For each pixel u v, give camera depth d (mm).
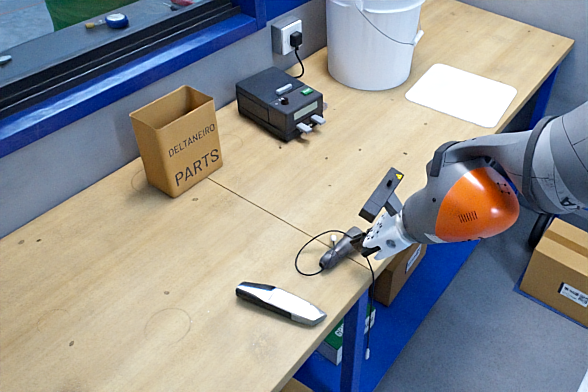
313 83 1703
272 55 1669
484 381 1973
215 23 1479
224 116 1535
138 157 1382
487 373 1998
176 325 1032
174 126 1182
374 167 1428
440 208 889
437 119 1617
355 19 1546
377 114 1609
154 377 953
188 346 1002
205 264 1145
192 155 1268
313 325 1059
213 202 1281
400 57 1662
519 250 2467
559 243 2154
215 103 1542
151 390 935
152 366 967
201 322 1042
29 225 1181
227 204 1280
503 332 2135
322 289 1124
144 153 1235
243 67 1579
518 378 1994
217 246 1184
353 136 1519
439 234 922
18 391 914
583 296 2106
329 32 1653
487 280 2322
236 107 1572
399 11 1529
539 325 2175
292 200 1310
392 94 1697
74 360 963
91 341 993
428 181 928
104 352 979
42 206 1205
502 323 2166
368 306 1850
